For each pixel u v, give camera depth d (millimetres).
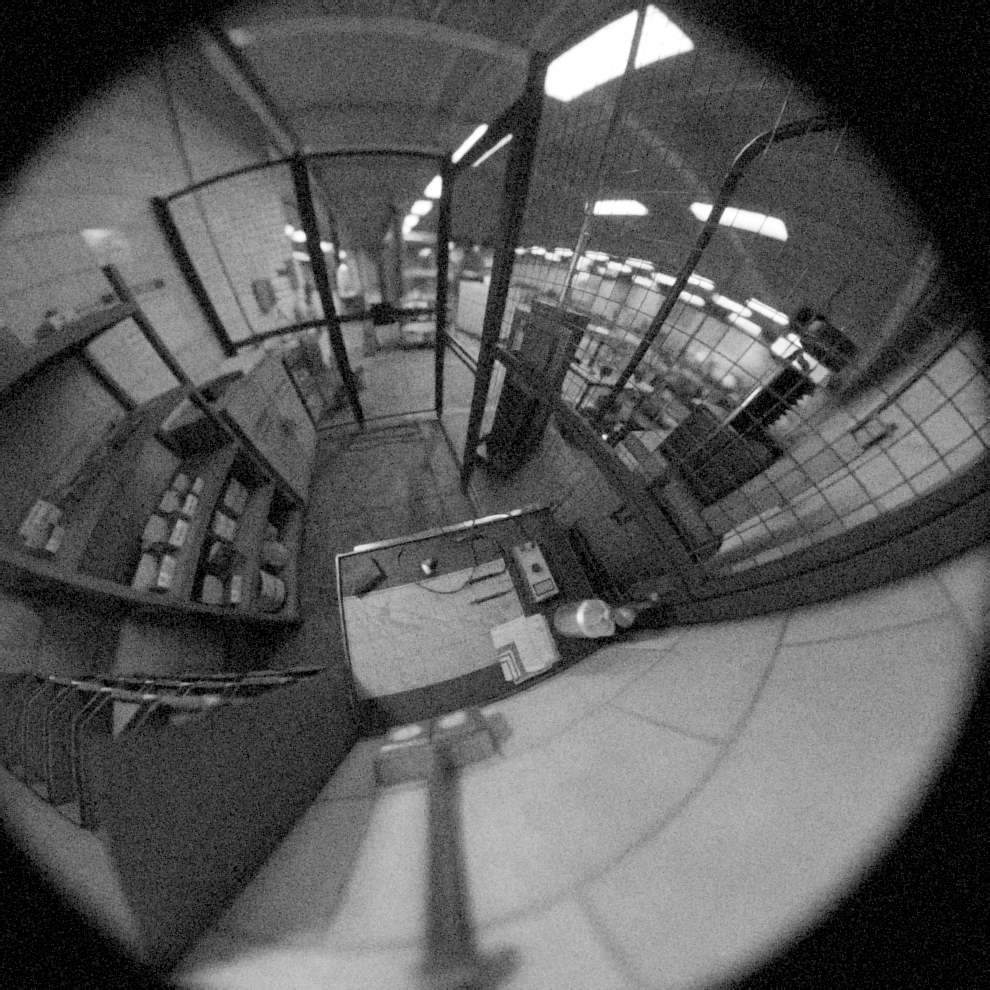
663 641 327
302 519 1599
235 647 910
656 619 403
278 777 126
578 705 274
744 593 211
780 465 175
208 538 849
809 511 276
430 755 216
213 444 899
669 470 378
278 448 1324
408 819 124
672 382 2628
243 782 89
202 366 900
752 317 3751
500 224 507
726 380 6052
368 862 68
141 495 539
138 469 526
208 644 734
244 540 983
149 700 96
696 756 83
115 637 298
